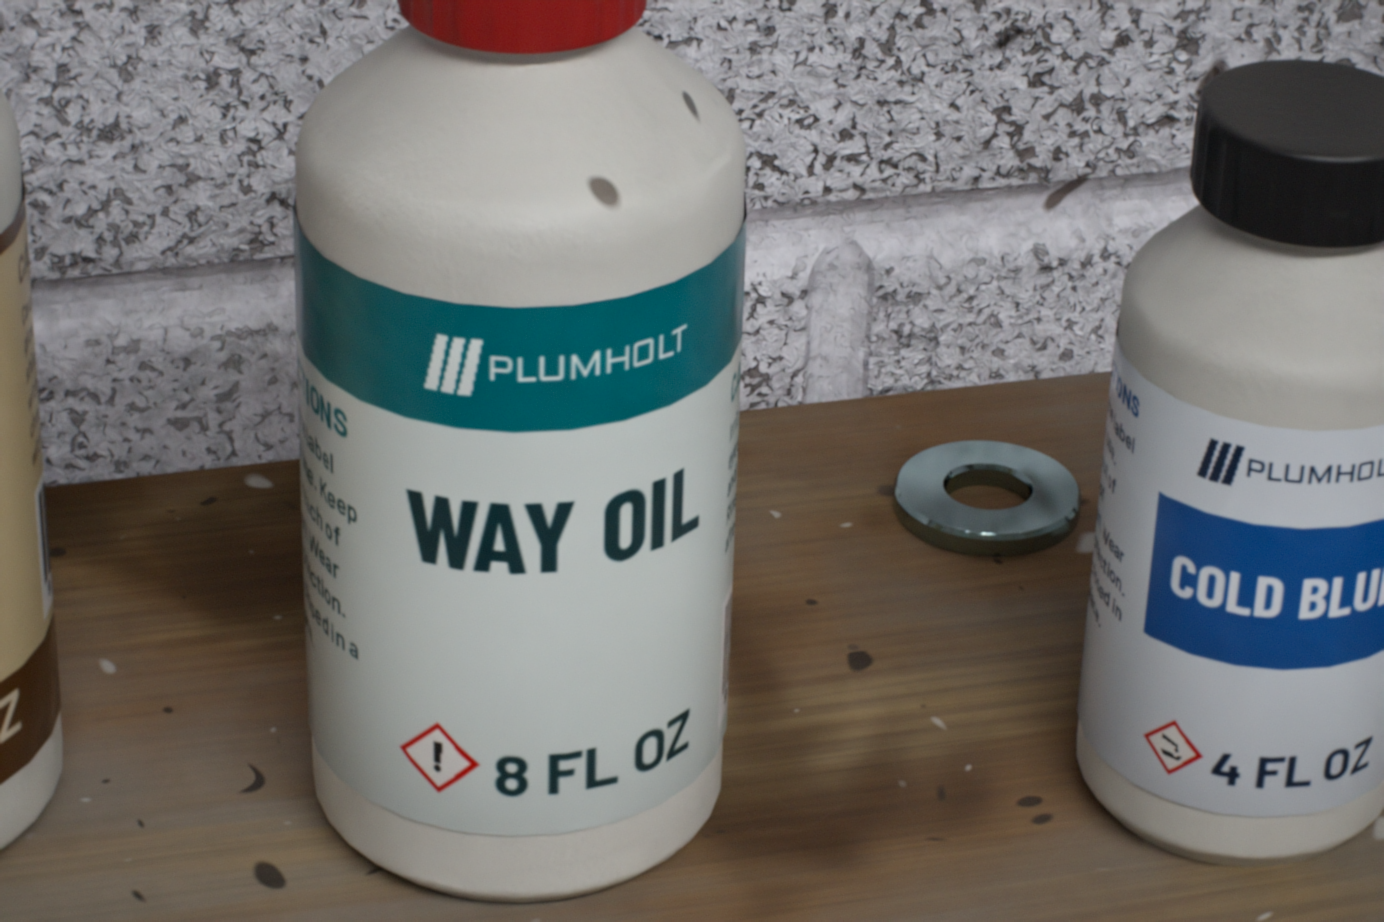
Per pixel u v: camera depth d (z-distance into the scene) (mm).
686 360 450
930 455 584
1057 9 582
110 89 546
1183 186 609
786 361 602
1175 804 492
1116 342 478
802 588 556
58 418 572
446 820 475
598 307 437
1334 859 499
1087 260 608
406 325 439
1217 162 457
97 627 541
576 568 455
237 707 524
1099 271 610
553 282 434
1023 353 614
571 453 446
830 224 595
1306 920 487
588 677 464
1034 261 606
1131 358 472
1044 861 497
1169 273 466
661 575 463
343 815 488
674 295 443
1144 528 477
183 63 547
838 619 549
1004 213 603
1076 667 539
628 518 455
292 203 564
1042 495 574
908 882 492
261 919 481
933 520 566
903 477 577
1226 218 458
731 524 478
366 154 438
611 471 450
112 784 506
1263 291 457
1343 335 455
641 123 439
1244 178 452
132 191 555
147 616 544
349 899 485
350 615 468
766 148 581
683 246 441
